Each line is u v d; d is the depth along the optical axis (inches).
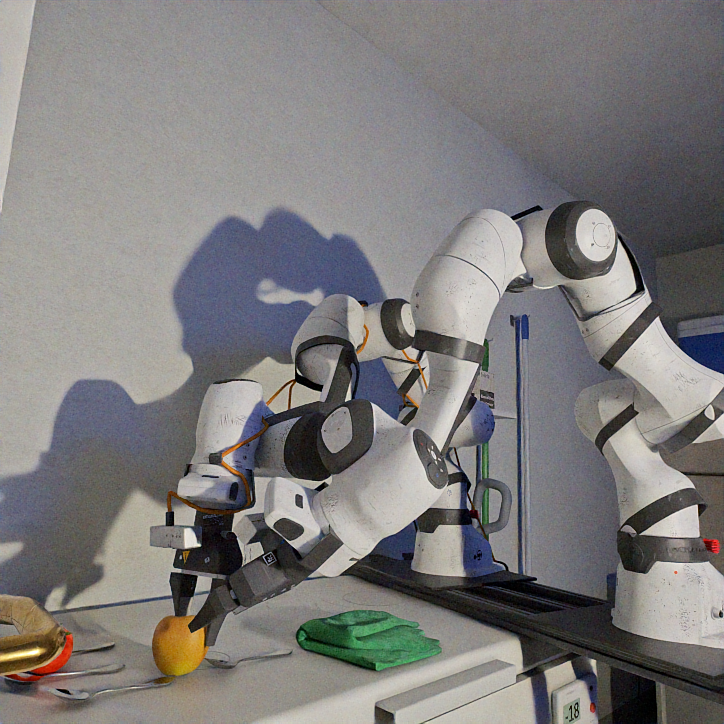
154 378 47.08
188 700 24.51
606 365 34.33
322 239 61.83
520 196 93.53
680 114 82.48
